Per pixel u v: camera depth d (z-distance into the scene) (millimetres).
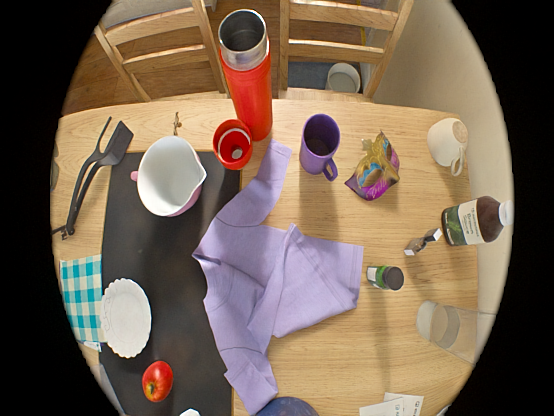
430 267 469
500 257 420
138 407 414
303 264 469
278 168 507
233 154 499
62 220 491
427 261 471
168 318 451
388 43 660
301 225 487
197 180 495
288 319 446
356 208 493
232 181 502
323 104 537
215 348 441
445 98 636
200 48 705
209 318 450
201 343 443
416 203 494
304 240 477
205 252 472
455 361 430
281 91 879
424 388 423
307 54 739
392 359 437
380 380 430
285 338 448
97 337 437
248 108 393
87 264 469
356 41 1452
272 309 437
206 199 495
